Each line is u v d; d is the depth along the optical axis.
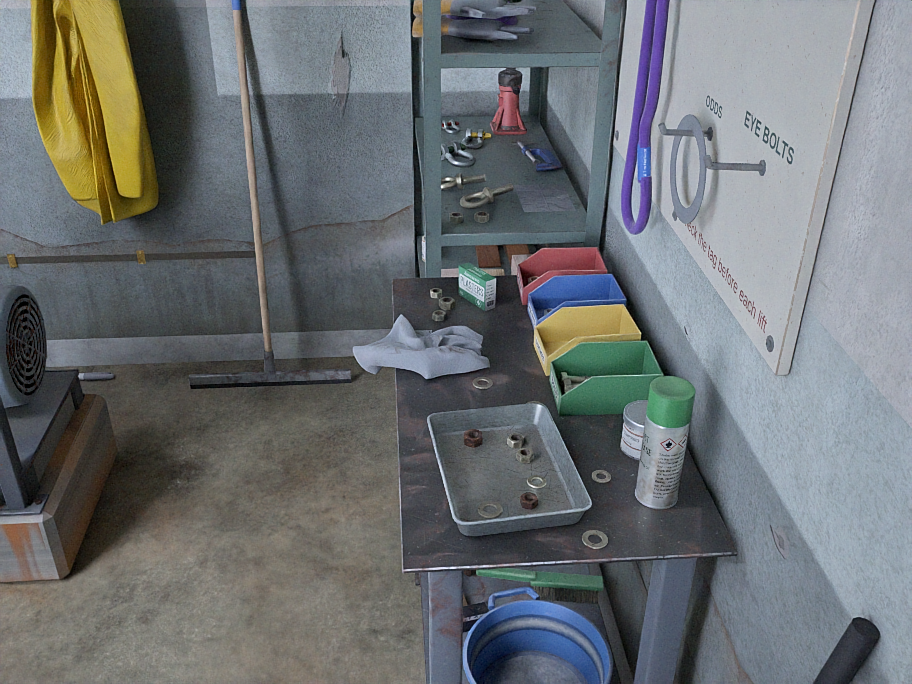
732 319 1.322
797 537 1.131
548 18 2.150
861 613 0.980
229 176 2.919
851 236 0.974
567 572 2.100
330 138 2.882
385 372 3.203
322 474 2.713
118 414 2.972
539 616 1.865
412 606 2.269
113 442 2.732
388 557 2.416
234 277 3.102
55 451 2.416
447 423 1.516
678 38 1.463
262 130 2.852
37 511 2.208
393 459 2.778
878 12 0.906
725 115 1.272
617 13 1.820
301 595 2.298
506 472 1.435
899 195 0.880
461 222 2.099
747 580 1.299
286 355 3.270
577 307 1.749
